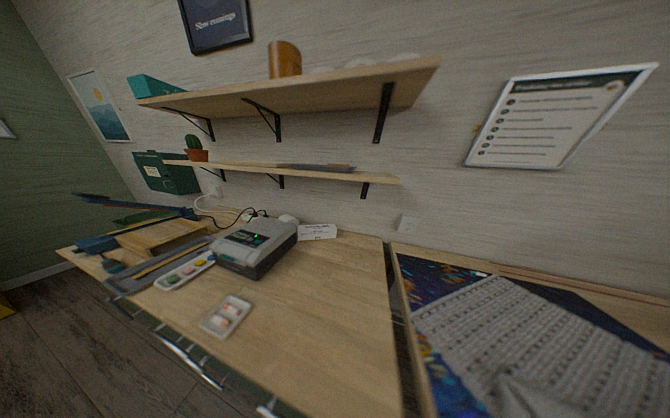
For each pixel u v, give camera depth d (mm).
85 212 1236
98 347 746
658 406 223
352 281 436
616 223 420
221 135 762
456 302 383
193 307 340
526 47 344
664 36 287
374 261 529
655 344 312
